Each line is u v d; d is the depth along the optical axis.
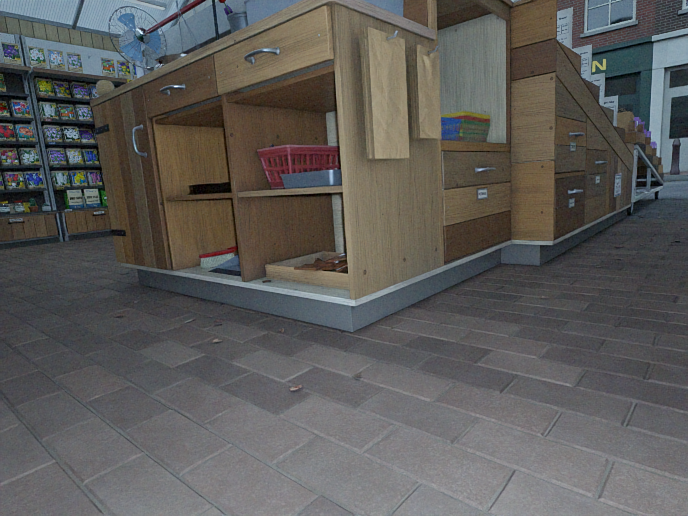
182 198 1.715
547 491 0.600
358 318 1.307
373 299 1.357
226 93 1.389
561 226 2.013
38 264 3.208
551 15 1.783
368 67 1.109
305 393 0.933
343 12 1.088
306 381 0.988
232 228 2.055
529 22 1.841
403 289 1.482
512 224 2.037
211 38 4.747
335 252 1.724
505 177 1.938
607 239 2.595
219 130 1.971
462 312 1.404
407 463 0.680
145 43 2.013
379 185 1.245
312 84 1.250
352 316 1.285
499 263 2.106
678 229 2.773
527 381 0.916
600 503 0.572
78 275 2.612
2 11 4.605
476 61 2.002
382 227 1.268
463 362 1.031
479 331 1.231
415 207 1.396
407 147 1.245
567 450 0.684
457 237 1.626
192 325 1.465
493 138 2.013
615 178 2.905
